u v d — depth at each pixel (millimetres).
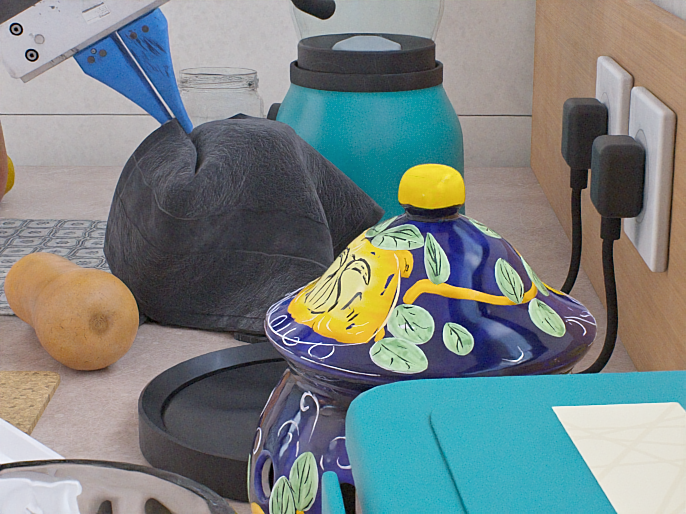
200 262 906
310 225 900
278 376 794
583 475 266
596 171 782
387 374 506
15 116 1386
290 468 537
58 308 817
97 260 1063
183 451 688
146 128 1388
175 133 906
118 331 827
